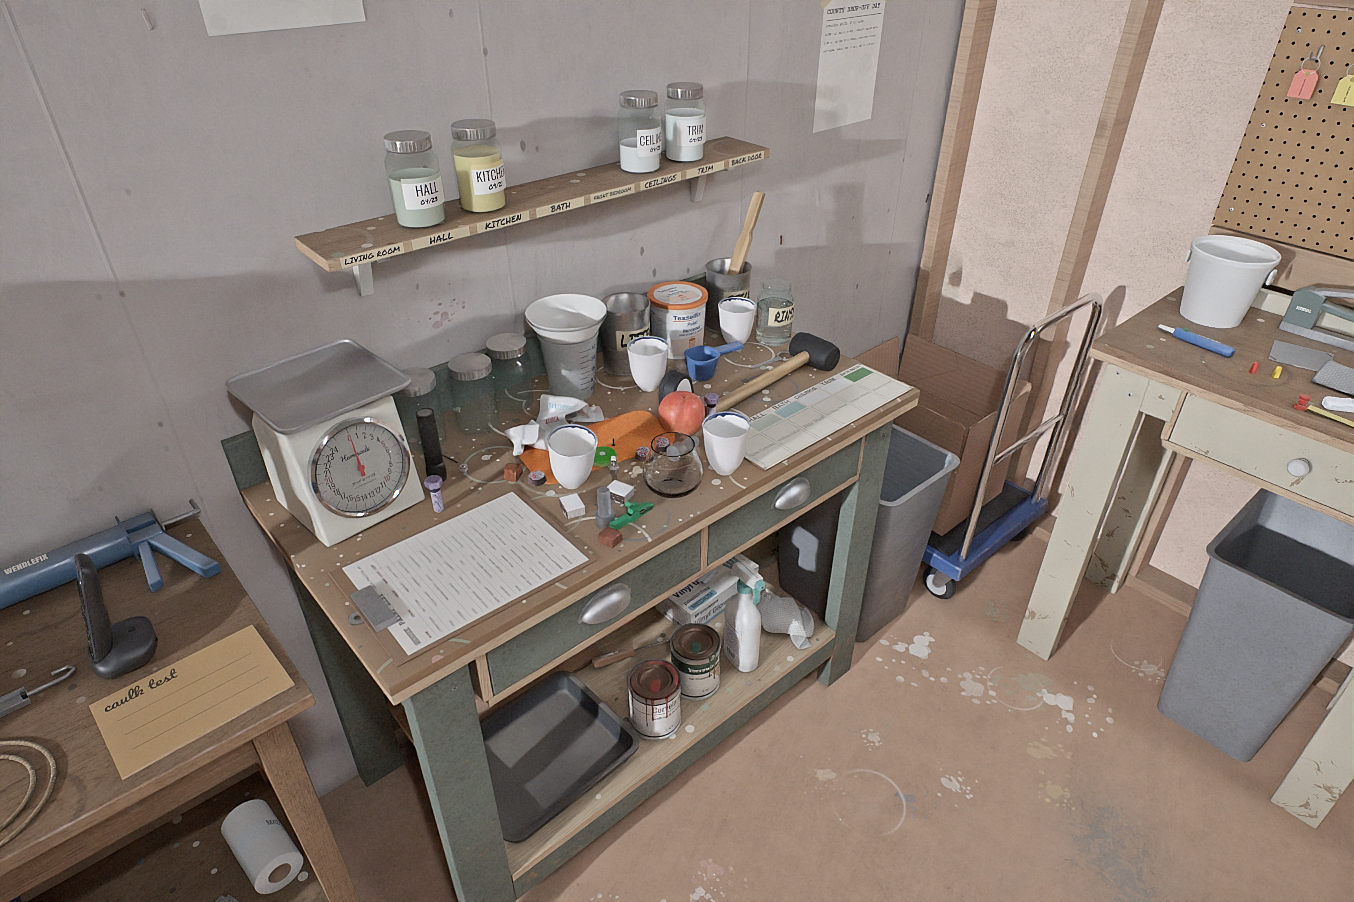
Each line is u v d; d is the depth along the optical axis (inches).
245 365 52.21
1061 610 81.33
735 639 72.12
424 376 56.41
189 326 49.09
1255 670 70.45
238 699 41.64
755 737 77.41
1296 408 59.14
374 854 68.01
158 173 44.81
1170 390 65.71
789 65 72.08
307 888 56.22
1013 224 91.99
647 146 60.32
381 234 51.08
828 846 68.78
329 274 53.28
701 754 70.05
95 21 40.44
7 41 38.67
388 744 72.38
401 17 49.58
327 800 71.93
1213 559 68.65
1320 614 64.41
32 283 43.20
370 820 70.44
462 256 59.02
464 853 53.69
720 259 73.34
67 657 43.99
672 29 62.58
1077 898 65.40
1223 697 73.84
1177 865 67.63
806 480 62.19
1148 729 78.37
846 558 72.72
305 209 50.61
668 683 66.60
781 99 73.17
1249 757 74.84
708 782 73.56
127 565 49.82
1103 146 78.80
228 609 46.91
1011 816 71.06
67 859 38.80
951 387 97.08
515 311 64.03
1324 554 75.45
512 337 61.19
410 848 68.44
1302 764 68.97
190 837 59.13
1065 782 73.75
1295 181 68.00
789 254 82.99
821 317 91.23
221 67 44.66
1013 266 93.83
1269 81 66.84
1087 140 82.95
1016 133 87.99
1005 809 71.59
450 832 51.77
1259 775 74.43
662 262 72.04
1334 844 69.17
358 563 48.65
